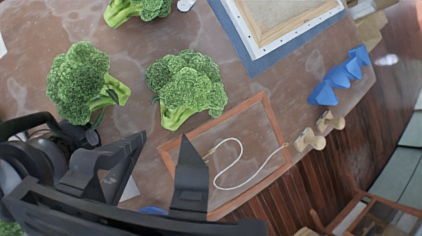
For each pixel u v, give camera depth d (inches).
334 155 54.17
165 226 3.15
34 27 14.18
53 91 10.67
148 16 12.54
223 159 15.79
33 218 3.04
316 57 19.30
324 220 51.93
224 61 17.12
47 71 14.19
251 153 16.30
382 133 60.93
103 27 15.39
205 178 3.95
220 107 12.15
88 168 4.25
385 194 48.03
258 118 16.69
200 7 17.15
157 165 15.30
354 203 48.16
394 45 68.11
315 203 51.50
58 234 2.93
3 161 5.24
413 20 78.71
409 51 72.51
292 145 17.81
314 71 19.07
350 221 49.91
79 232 2.67
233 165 15.91
